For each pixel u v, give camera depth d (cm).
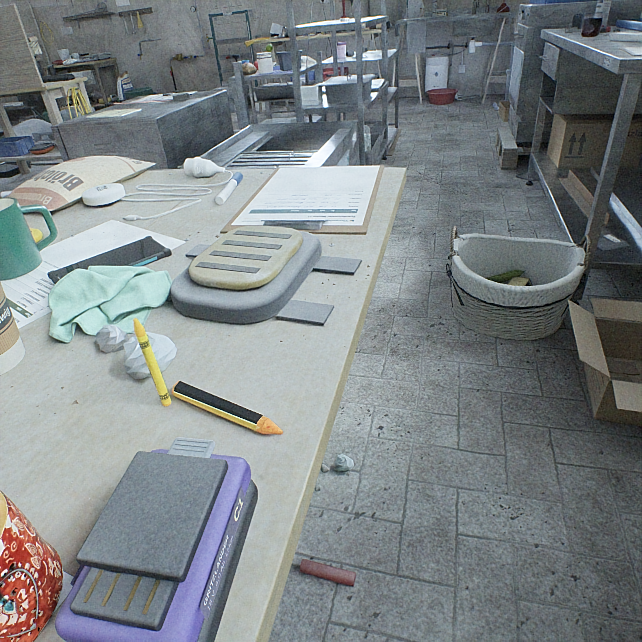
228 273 50.4
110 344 45.9
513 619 86.8
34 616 24.5
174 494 25.0
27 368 46.0
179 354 45.8
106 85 663.1
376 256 59.6
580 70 202.8
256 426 35.6
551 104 231.2
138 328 35.0
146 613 20.6
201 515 23.8
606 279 184.1
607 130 226.2
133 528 23.5
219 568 24.2
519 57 286.9
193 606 21.7
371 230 66.5
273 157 213.1
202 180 94.7
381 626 88.1
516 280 171.6
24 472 34.8
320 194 80.0
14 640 23.5
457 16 457.0
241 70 251.6
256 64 394.1
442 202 267.5
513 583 92.3
